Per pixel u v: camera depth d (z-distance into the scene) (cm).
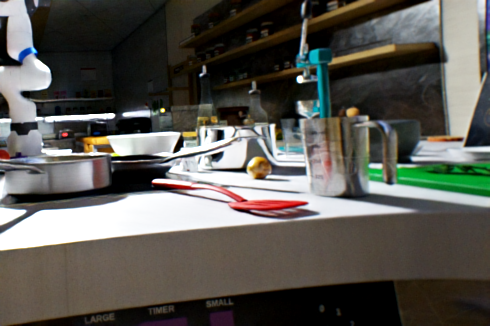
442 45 210.7
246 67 367.8
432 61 213.6
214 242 51.0
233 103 391.7
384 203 60.9
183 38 498.2
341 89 266.3
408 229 55.5
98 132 772.6
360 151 65.9
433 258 55.8
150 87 622.4
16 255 46.9
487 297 60.1
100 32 688.3
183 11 495.1
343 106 265.5
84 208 67.3
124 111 776.5
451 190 68.6
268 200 62.5
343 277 53.7
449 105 209.0
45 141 745.2
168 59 547.8
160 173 100.0
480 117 129.3
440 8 211.1
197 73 462.6
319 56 148.5
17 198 80.0
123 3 537.6
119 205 68.1
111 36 722.7
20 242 49.0
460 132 205.7
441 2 211.2
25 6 182.9
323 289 56.5
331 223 53.8
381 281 58.0
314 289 56.3
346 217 54.2
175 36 521.6
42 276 47.3
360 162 65.9
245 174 99.7
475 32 199.7
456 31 205.8
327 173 67.0
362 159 66.1
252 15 338.3
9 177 81.3
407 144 106.4
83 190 78.0
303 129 70.0
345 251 53.9
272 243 52.3
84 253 48.2
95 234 50.4
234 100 389.7
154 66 602.1
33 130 184.3
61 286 47.6
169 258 49.9
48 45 767.6
